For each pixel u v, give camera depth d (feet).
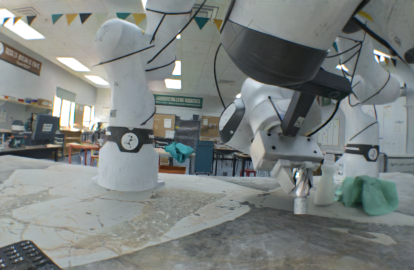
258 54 0.444
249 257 0.626
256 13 0.386
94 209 0.907
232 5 0.435
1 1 6.123
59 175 1.413
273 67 0.450
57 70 16.405
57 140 14.899
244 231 0.842
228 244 0.721
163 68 1.625
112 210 0.938
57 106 17.700
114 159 1.326
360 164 1.694
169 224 0.871
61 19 8.701
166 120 20.302
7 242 0.451
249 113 1.259
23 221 0.610
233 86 22.799
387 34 0.344
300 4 0.319
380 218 0.870
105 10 8.393
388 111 10.581
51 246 0.516
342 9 0.312
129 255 0.578
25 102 12.086
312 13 0.326
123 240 0.668
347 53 1.548
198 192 1.465
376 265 0.480
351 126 1.842
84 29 10.122
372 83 1.569
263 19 0.384
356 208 1.078
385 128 10.806
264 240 0.753
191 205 1.165
